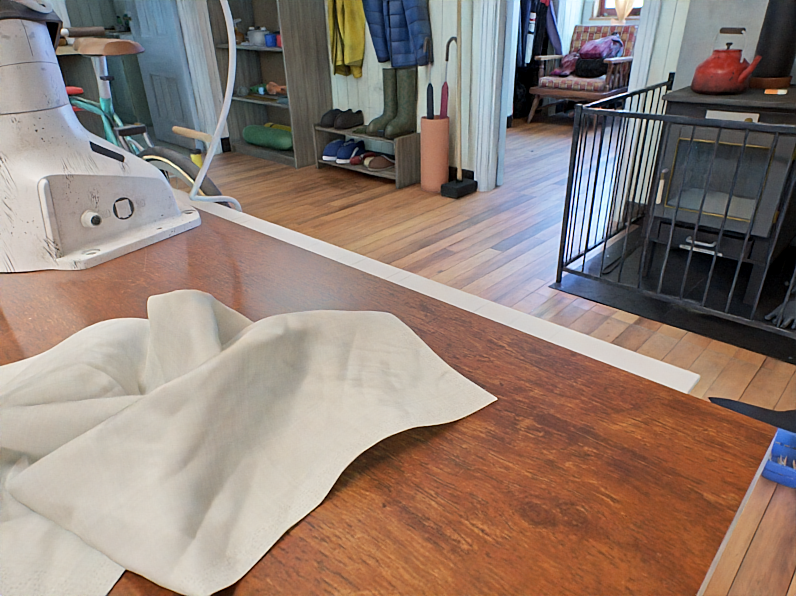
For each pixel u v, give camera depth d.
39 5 0.520
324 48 4.051
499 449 0.322
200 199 0.728
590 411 0.350
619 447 0.322
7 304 0.496
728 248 2.162
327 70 4.124
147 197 0.624
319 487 0.295
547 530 0.273
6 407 0.313
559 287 2.366
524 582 0.249
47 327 0.459
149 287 0.519
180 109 4.673
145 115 5.691
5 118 0.513
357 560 0.261
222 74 4.440
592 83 4.964
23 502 0.284
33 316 0.476
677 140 2.129
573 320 2.130
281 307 0.479
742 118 1.988
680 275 2.439
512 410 0.352
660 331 2.047
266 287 0.514
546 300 2.276
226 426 0.299
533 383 0.376
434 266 2.595
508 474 0.305
